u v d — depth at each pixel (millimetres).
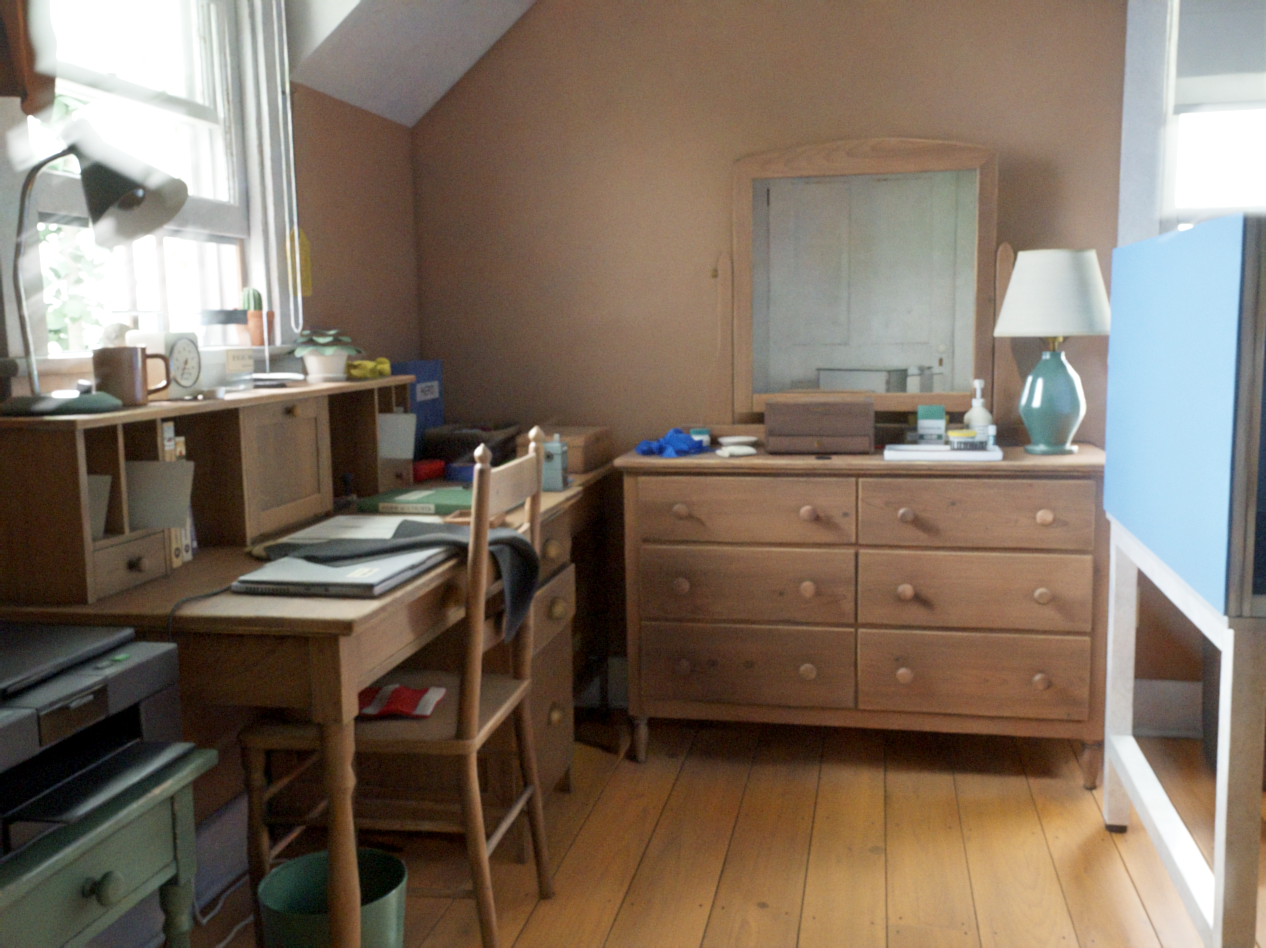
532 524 2320
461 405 3589
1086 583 2847
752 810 2835
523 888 2466
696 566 3028
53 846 1342
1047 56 3152
